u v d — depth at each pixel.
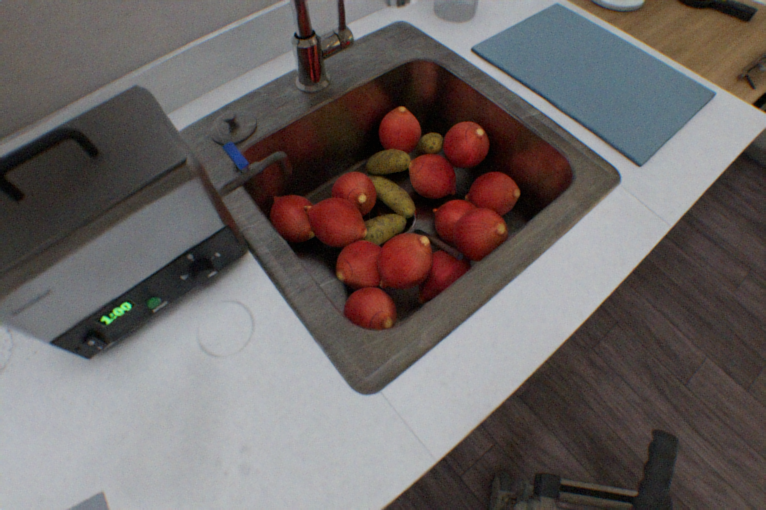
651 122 0.537
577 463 1.126
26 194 0.304
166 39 0.511
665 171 0.504
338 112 0.602
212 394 0.386
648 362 1.259
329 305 0.425
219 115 0.567
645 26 0.832
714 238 1.476
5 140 0.456
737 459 1.106
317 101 0.574
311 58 0.536
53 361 0.402
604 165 0.505
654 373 1.241
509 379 0.386
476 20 0.672
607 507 0.917
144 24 0.479
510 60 0.603
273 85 0.594
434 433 0.365
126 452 0.359
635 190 0.490
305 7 0.481
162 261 0.365
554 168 0.544
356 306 0.514
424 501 1.097
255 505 0.338
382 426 0.369
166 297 0.402
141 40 0.490
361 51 0.629
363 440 0.364
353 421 0.372
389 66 0.608
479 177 0.622
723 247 1.455
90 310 0.344
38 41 0.418
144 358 0.403
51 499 0.339
